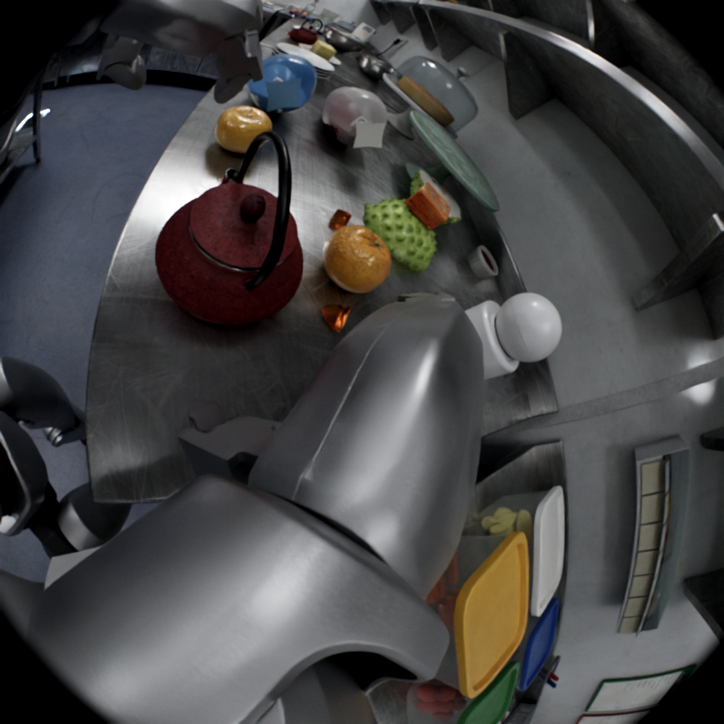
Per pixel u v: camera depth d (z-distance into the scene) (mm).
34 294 460
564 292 489
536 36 177
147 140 857
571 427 467
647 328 345
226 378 178
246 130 192
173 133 977
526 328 238
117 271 135
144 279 150
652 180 235
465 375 59
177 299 140
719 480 170
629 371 376
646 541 225
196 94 1109
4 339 335
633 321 369
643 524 243
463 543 283
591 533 384
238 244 141
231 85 101
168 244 130
